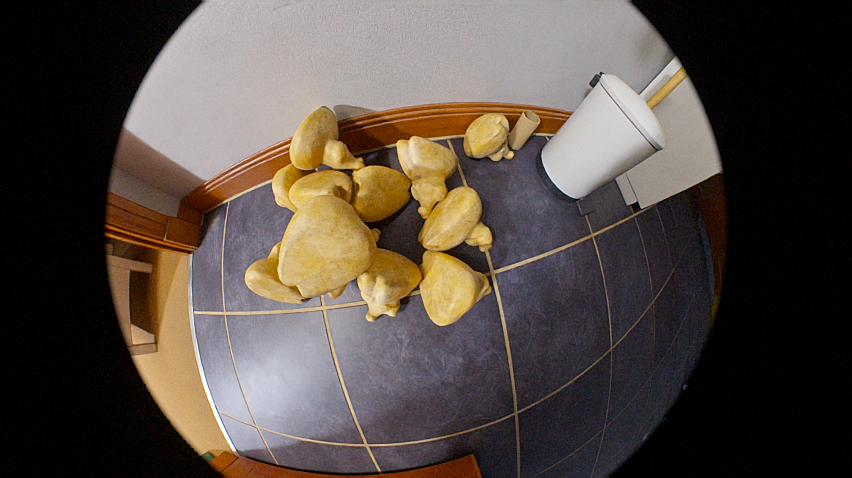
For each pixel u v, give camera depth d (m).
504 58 0.215
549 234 0.336
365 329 0.286
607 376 0.227
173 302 0.255
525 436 0.205
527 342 0.276
